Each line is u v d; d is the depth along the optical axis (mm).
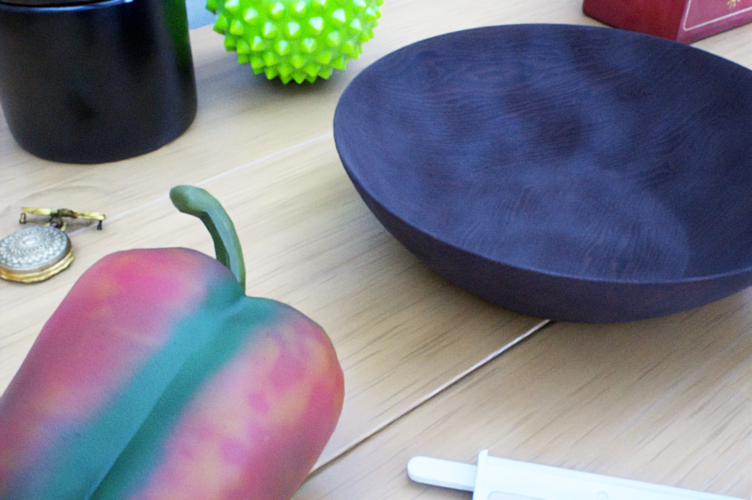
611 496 226
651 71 359
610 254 316
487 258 236
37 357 183
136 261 197
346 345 280
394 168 329
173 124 378
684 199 338
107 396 174
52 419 170
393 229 263
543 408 258
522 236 325
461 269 249
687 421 255
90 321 184
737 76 336
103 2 327
